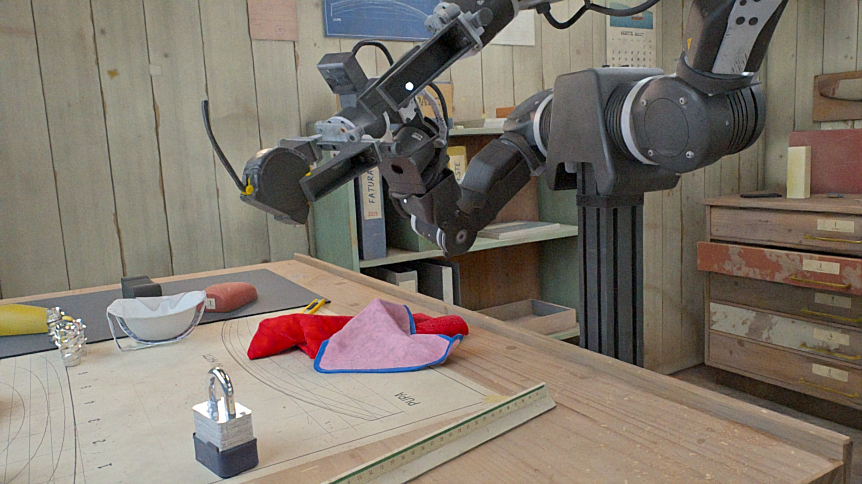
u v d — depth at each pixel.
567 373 0.686
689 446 0.514
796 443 0.512
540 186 2.571
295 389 0.679
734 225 2.775
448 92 2.050
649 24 2.821
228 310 1.004
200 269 1.948
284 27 2.002
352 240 1.876
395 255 1.970
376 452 0.530
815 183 2.839
